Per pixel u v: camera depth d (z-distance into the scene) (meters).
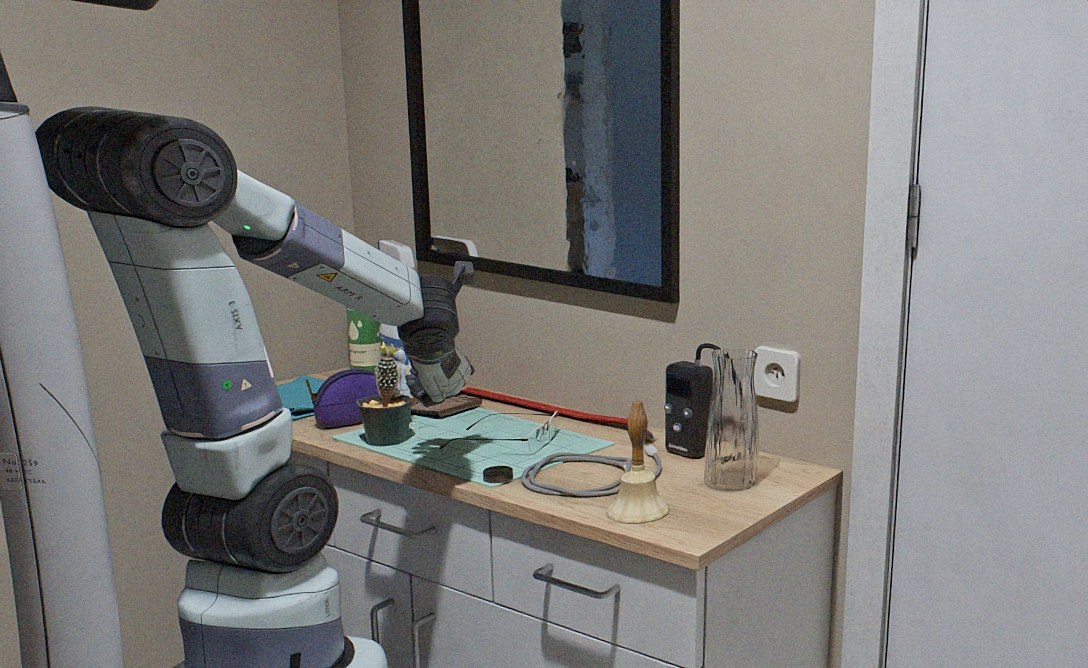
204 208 0.923
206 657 1.036
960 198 1.381
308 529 1.071
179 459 1.001
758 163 1.512
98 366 1.579
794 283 1.527
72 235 1.527
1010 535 1.452
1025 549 1.446
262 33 1.714
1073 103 1.289
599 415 1.722
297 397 1.688
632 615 1.308
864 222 1.455
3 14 1.446
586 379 1.747
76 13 1.501
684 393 1.531
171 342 0.946
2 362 0.810
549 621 1.383
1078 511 1.399
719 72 1.509
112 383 1.598
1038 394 1.389
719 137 1.532
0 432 0.824
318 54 1.806
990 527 1.463
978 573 1.487
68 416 0.839
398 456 1.472
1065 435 1.384
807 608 1.541
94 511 0.868
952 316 1.422
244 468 1.002
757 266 1.549
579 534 1.303
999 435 1.427
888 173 1.406
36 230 0.804
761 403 1.598
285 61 1.755
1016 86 1.317
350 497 1.510
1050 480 1.407
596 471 1.478
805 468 1.550
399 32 1.773
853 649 1.597
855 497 1.539
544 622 1.382
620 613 1.316
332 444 1.511
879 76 1.383
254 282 1.767
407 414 1.524
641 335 1.675
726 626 1.329
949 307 1.421
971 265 1.394
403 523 1.469
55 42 1.487
